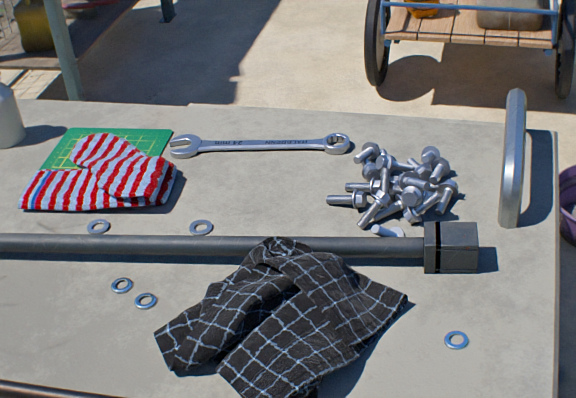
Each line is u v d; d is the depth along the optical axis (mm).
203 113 1268
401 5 2781
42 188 1111
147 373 843
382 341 852
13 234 1003
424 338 849
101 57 3671
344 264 896
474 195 1039
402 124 1191
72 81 3100
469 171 1082
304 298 843
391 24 2937
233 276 899
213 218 1049
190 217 1055
